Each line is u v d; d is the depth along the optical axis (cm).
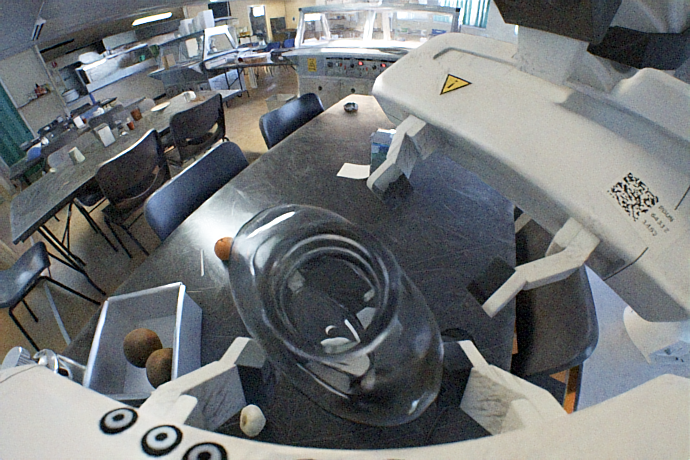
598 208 5.9
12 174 127.0
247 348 7.4
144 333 33.3
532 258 59.2
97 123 183.8
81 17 225.5
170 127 126.3
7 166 247.5
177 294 40.7
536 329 46.0
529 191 9.8
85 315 112.7
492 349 39.3
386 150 65.7
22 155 272.0
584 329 32.3
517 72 9.6
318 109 126.4
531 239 61.3
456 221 63.1
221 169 84.3
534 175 7.7
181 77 345.5
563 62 6.4
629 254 5.1
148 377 28.5
